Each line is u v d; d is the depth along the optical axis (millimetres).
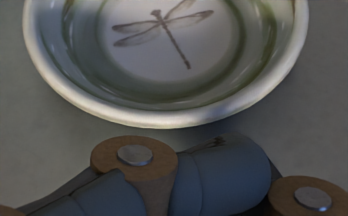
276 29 203
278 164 191
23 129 200
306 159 192
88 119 202
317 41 219
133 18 216
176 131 199
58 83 182
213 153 95
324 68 212
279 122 200
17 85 210
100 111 176
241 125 199
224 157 95
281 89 207
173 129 199
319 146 194
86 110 179
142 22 214
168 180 88
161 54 206
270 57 195
